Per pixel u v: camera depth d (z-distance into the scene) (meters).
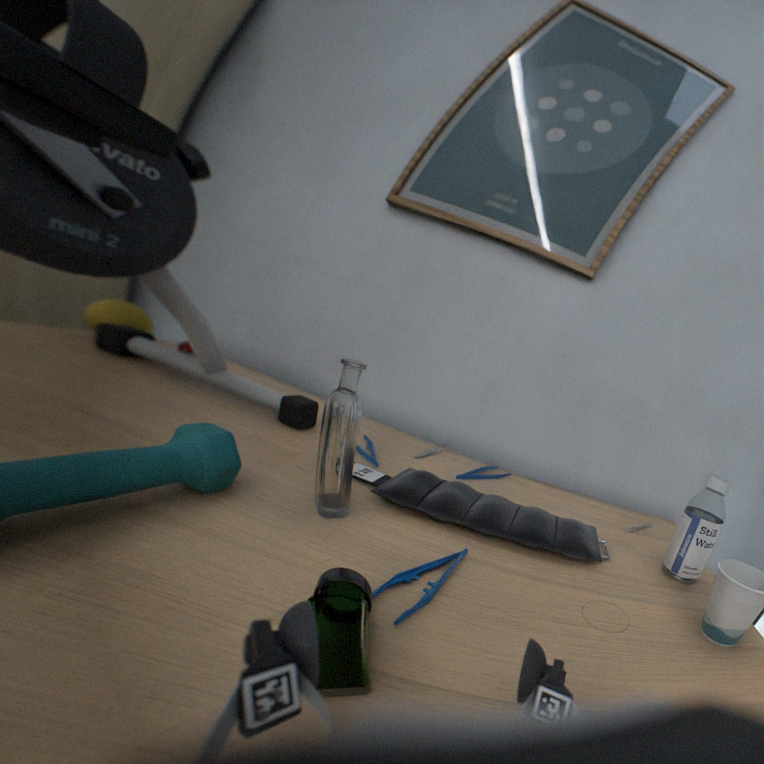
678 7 0.299
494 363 0.481
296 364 0.257
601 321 0.551
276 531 0.101
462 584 0.217
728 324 0.666
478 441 0.503
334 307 0.276
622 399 0.614
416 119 0.218
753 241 0.629
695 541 0.432
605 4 0.243
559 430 0.573
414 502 0.251
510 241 0.408
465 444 0.491
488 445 0.514
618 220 0.483
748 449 0.775
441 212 0.321
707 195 0.550
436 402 0.444
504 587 0.248
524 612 0.234
